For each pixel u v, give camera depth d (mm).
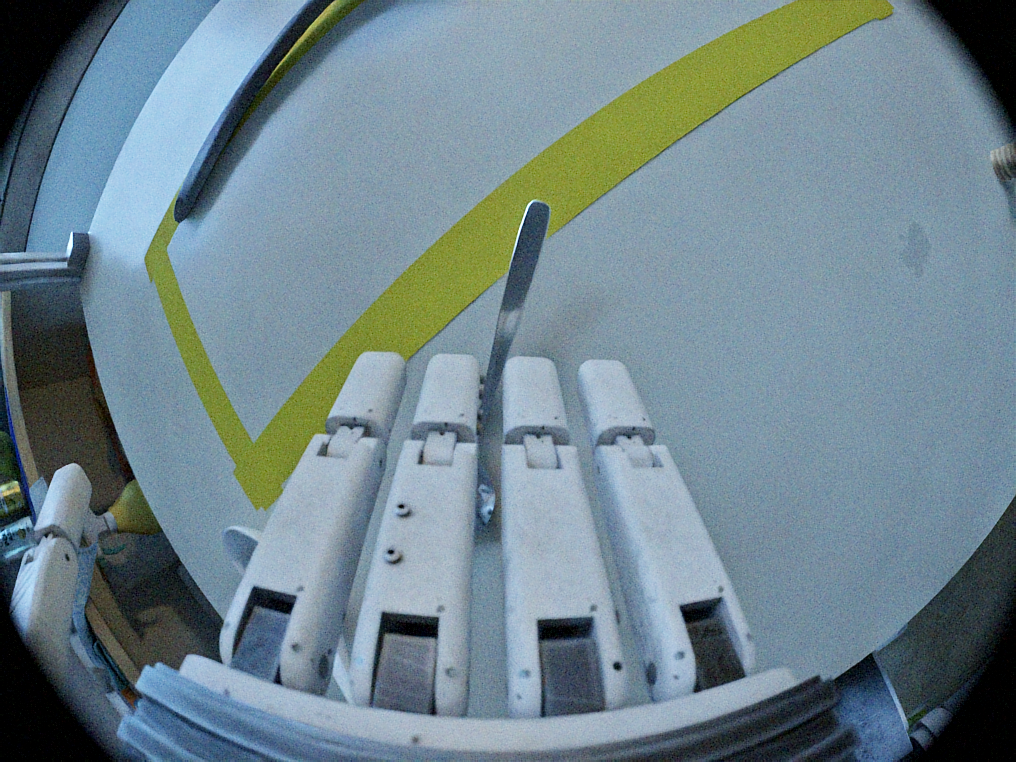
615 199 130
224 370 183
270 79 154
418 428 83
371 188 149
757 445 130
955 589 638
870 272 109
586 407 97
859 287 111
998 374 88
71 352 475
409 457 72
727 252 124
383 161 146
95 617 189
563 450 79
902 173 95
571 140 130
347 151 149
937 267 97
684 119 119
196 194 169
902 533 115
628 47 118
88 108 236
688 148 121
